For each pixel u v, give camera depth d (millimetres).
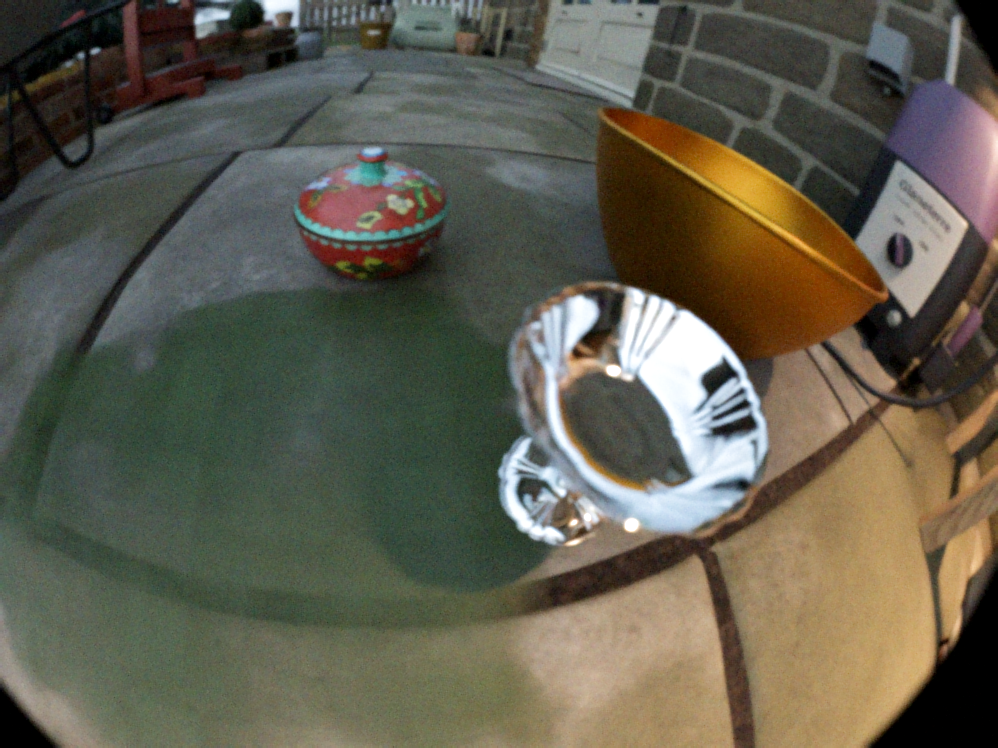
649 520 79
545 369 125
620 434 120
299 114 626
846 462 178
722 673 86
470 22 3505
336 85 925
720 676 84
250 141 490
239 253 271
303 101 731
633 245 218
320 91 837
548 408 118
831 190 555
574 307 131
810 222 248
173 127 603
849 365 260
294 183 376
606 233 263
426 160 459
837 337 320
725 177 323
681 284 193
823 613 91
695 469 102
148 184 367
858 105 382
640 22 1307
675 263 187
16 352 143
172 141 515
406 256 233
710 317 191
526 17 2475
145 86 790
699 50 900
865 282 163
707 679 85
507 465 171
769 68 635
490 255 308
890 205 244
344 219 206
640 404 129
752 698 68
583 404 127
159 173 394
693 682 86
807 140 593
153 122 677
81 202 330
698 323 126
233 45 1241
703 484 94
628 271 246
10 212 323
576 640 111
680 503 89
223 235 288
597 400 129
